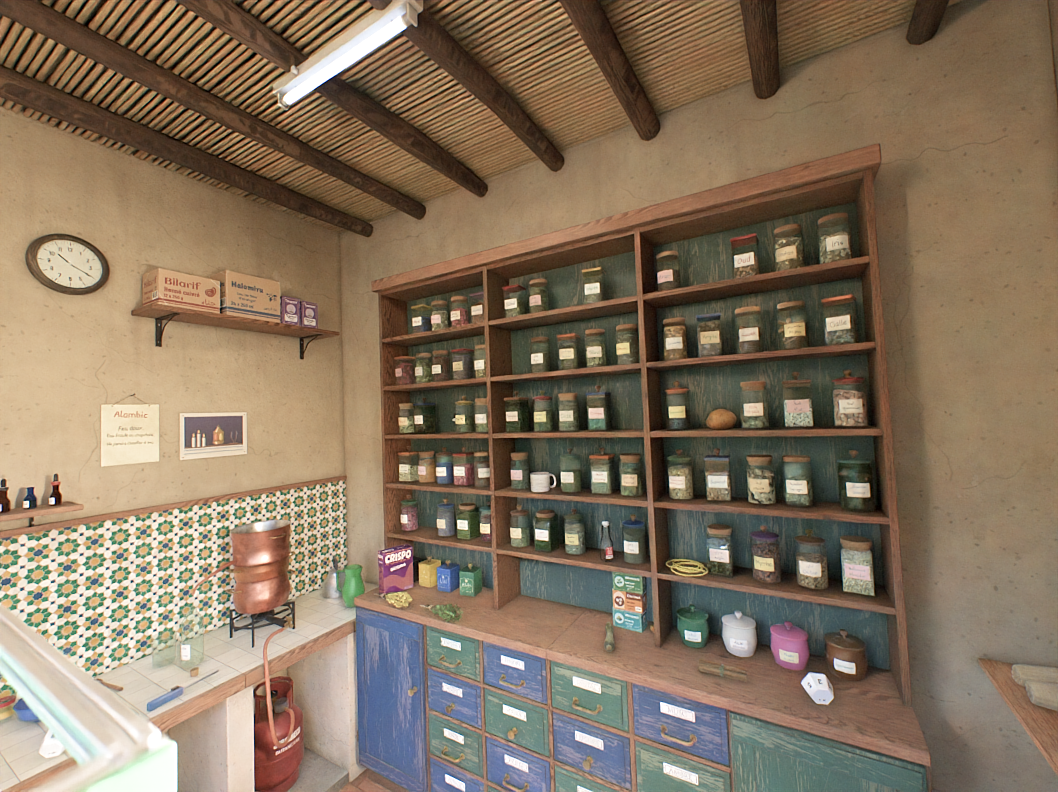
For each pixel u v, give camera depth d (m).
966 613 1.365
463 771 1.865
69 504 1.689
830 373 1.547
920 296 1.434
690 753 1.413
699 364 1.636
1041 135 1.302
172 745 0.218
